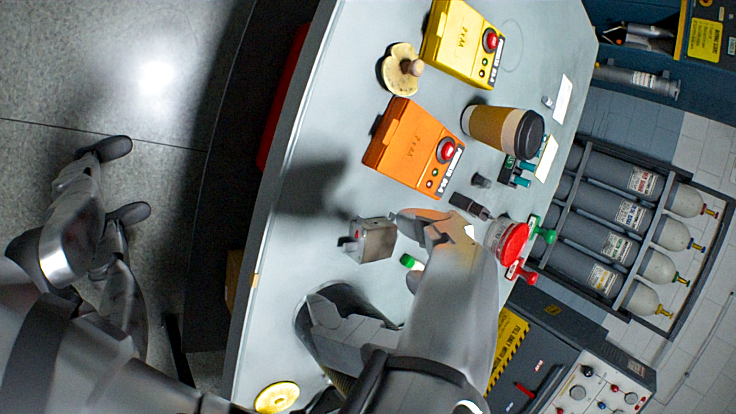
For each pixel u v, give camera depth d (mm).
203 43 887
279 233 327
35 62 585
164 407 75
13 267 85
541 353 1843
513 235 552
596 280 2020
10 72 543
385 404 97
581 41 596
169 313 1152
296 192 321
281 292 357
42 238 301
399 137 334
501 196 581
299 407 467
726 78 1027
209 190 883
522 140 349
